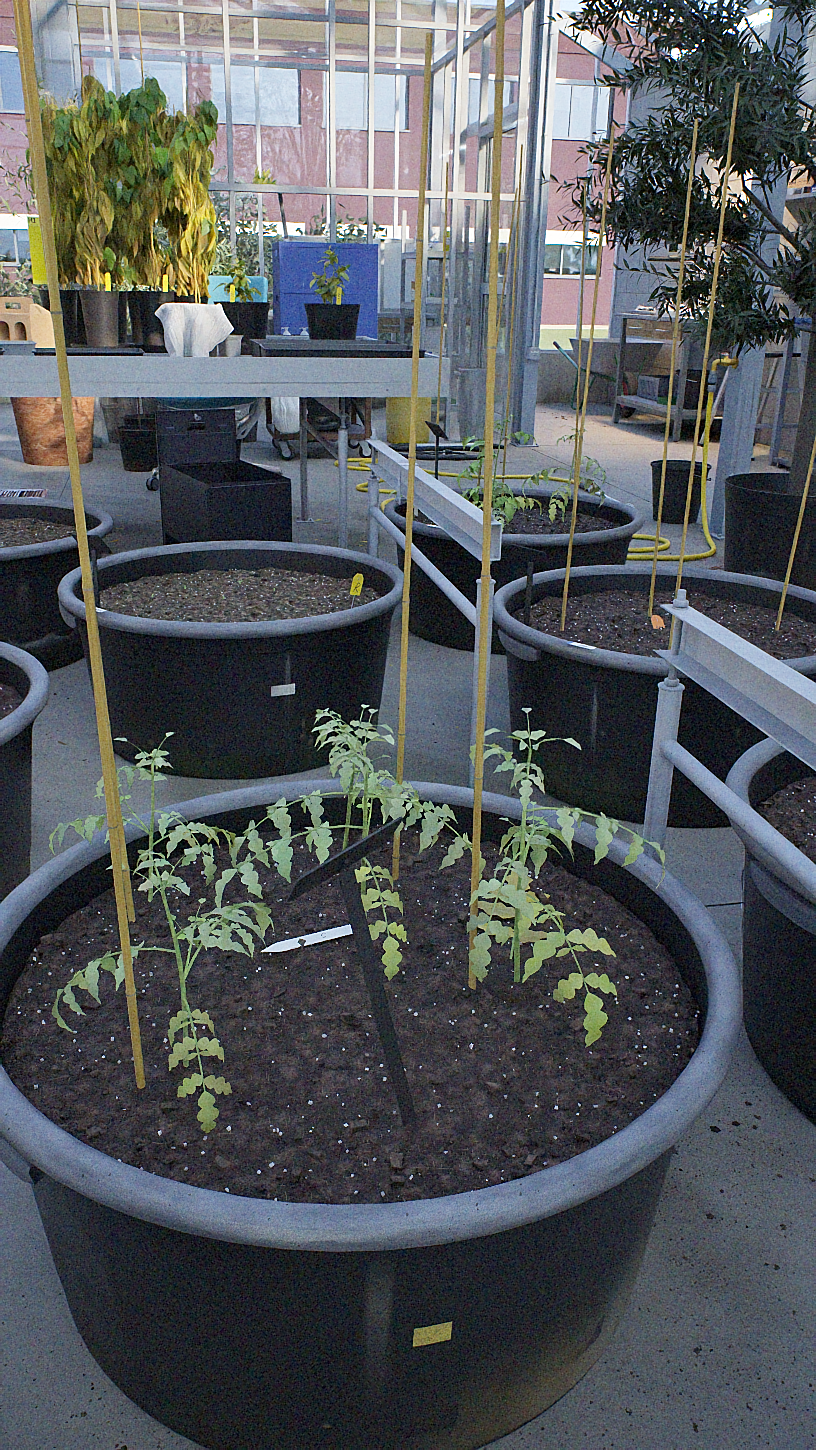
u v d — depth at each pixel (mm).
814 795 1731
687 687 2128
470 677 3138
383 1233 829
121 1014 1148
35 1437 1059
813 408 3664
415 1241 833
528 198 7175
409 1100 997
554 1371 1055
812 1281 1242
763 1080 1558
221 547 2977
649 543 4840
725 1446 1063
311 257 6622
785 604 2661
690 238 3434
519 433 3452
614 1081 1076
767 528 3684
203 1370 982
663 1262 1263
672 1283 1236
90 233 4193
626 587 2819
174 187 4510
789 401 7680
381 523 3068
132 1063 1085
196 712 2381
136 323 4854
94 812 2300
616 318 10483
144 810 2313
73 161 4130
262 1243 833
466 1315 939
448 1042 1124
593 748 2269
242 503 3009
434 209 9758
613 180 3428
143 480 6114
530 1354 1011
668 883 1312
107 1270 985
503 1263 924
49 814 2288
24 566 2925
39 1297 1204
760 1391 1117
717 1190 1365
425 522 3579
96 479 6115
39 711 1843
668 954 1282
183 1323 958
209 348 4164
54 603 3041
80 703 2889
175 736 2420
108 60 8970
